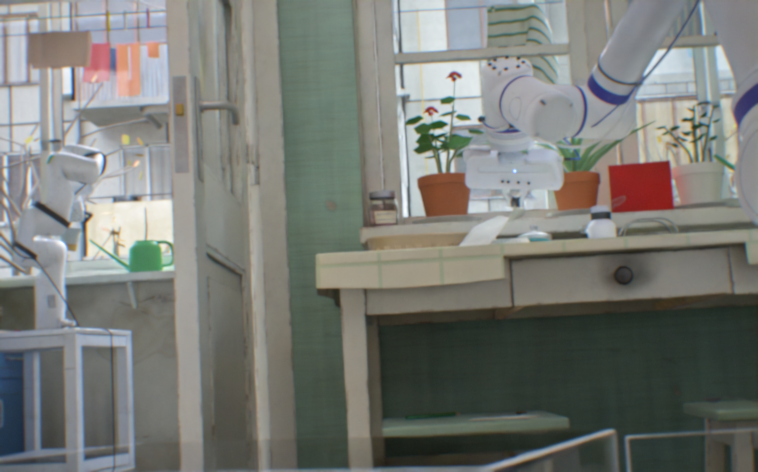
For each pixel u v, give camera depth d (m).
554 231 2.598
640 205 2.653
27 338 3.474
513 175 2.273
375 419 2.566
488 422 1.892
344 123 2.741
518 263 2.029
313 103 2.749
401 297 2.027
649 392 2.646
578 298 2.018
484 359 2.666
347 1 2.777
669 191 2.643
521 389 2.656
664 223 2.555
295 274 2.702
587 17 3.014
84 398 4.328
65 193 3.652
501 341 2.670
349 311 2.016
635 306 2.590
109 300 4.369
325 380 2.671
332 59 2.761
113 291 4.373
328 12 2.775
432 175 2.676
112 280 4.266
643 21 1.964
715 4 1.546
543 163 2.233
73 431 3.414
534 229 2.522
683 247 2.003
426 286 2.028
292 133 2.742
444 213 2.674
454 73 2.692
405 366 2.669
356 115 2.743
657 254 2.023
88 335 3.540
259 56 2.756
